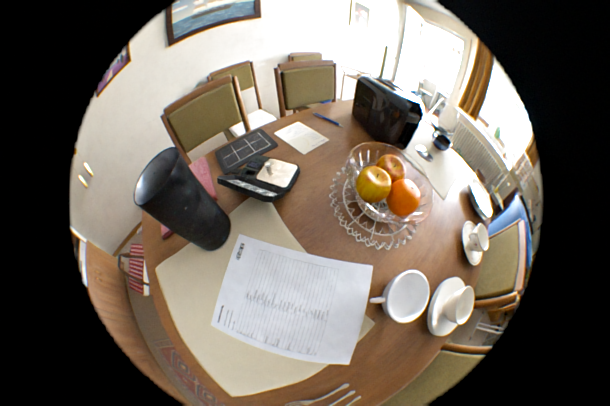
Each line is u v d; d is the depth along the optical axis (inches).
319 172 15.28
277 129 19.28
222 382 4.25
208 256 10.76
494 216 42.67
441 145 17.16
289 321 8.53
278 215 12.85
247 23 19.95
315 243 11.68
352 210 13.13
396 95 12.05
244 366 5.95
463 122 50.56
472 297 5.04
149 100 19.52
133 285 19.72
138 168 29.39
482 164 48.29
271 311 8.89
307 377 5.73
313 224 12.49
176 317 7.22
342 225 12.36
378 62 57.53
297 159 16.21
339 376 5.67
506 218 15.44
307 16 24.72
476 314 18.68
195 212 7.45
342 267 10.66
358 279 10.12
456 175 16.07
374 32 37.72
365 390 4.22
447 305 6.34
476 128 42.90
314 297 9.51
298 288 9.86
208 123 21.11
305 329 8.21
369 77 15.18
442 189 14.49
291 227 12.35
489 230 24.49
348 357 6.71
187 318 7.49
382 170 11.10
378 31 37.28
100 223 17.87
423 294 7.38
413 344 6.31
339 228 12.30
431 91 92.29
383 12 24.30
